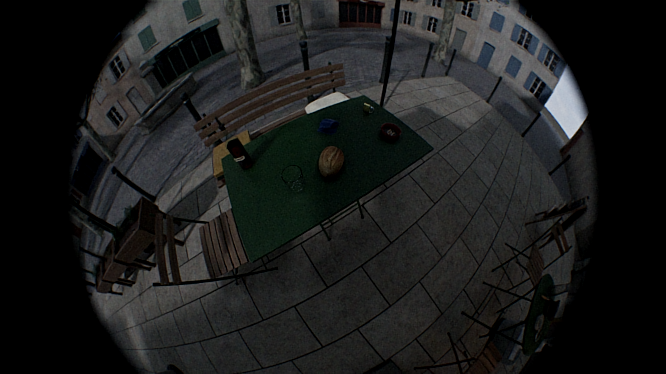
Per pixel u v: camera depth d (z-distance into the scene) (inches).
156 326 24.74
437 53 145.43
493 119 85.74
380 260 44.77
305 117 33.32
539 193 50.75
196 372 18.99
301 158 27.63
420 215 50.77
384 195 54.79
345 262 45.02
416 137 29.82
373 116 32.96
